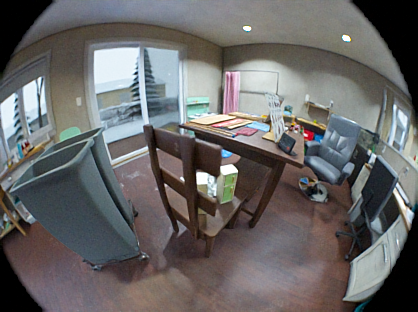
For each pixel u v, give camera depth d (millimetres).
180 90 2240
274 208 1111
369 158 685
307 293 307
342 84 1018
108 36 815
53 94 639
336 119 942
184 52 1851
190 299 459
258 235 876
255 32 1378
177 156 395
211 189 711
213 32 1622
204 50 2136
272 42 1598
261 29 1213
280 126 749
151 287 503
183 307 402
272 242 795
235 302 424
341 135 907
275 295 402
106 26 677
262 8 635
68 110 926
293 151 545
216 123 980
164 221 1024
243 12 839
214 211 389
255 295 444
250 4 618
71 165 233
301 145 640
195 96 2547
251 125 960
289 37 1150
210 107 3032
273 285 477
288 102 2097
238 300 434
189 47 1865
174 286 536
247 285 524
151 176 1607
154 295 453
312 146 1173
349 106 1085
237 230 943
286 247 723
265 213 1072
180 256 748
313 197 1134
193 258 738
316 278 379
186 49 1837
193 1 670
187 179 368
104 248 441
